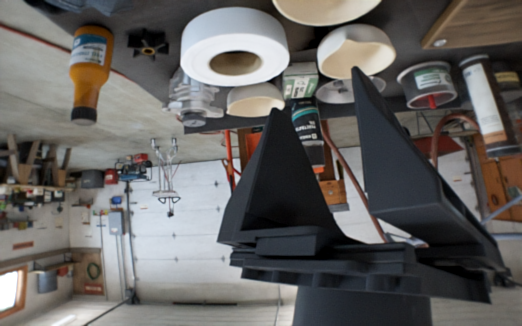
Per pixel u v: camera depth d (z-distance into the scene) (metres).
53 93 1.991
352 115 0.693
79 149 3.933
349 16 0.277
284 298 5.225
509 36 0.380
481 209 4.957
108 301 5.661
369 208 0.075
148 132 3.437
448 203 0.064
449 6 0.322
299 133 0.624
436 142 0.925
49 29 1.261
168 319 4.668
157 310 5.160
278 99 0.523
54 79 1.776
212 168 5.898
